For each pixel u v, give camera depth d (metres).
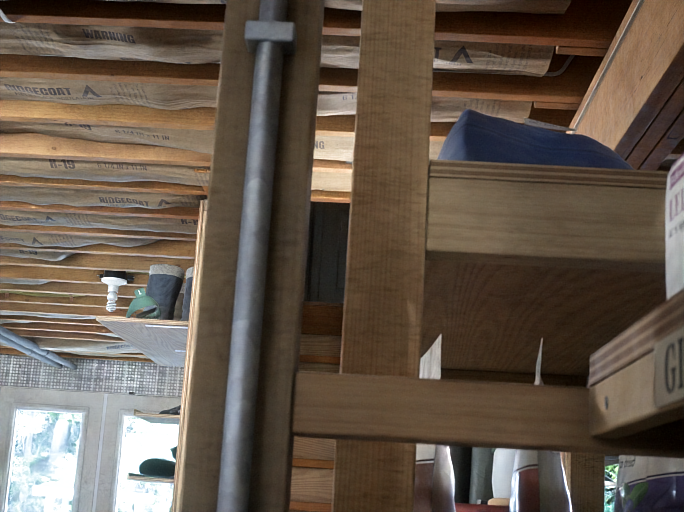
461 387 0.659
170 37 2.298
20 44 2.397
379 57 0.925
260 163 0.675
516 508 0.961
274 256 0.682
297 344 0.678
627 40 2.006
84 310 5.795
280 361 0.666
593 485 1.975
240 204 0.690
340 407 0.658
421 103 0.914
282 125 0.702
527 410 0.655
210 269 0.681
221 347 0.669
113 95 2.661
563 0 2.063
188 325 3.355
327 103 2.614
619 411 0.570
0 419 7.629
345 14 2.186
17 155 3.123
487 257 0.895
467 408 0.656
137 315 3.473
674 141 2.023
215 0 2.099
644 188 0.892
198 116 2.792
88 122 2.816
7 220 3.850
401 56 0.925
